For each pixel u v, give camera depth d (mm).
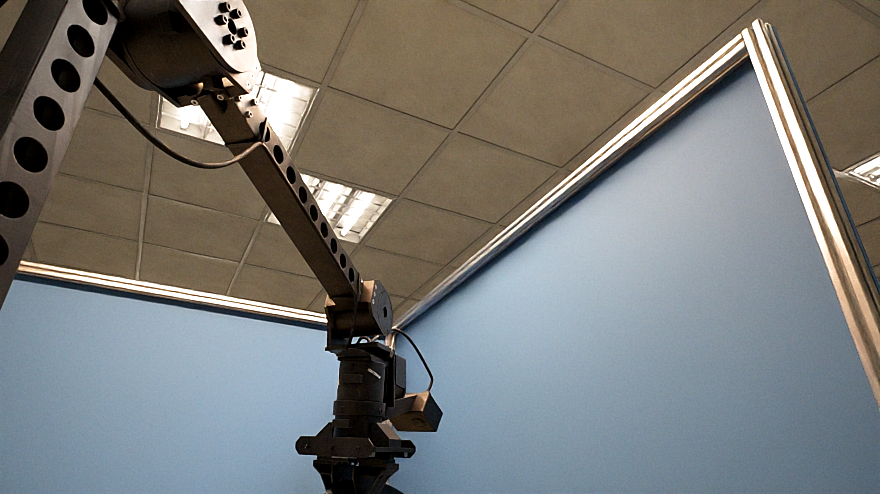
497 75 2211
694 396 568
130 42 418
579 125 2464
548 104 2352
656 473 589
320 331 1309
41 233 3367
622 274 701
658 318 633
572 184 808
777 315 509
